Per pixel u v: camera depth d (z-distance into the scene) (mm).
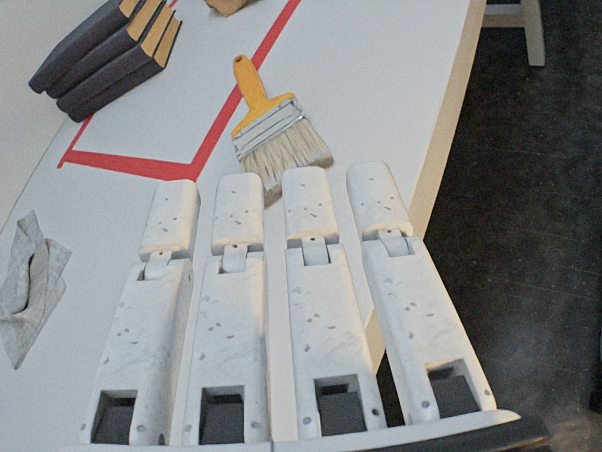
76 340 395
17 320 441
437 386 69
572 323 805
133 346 77
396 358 77
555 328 820
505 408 796
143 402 67
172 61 593
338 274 92
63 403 362
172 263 100
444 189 1122
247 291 89
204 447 53
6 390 427
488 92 1197
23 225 600
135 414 65
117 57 560
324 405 68
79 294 429
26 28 625
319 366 72
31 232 573
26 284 486
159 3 602
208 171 411
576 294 827
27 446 361
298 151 336
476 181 1085
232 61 499
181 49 599
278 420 255
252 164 357
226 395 79
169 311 86
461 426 52
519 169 1036
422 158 297
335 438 53
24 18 616
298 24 468
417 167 295
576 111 1020
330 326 80
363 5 426
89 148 597
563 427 715
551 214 940
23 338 448
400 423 891
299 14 480
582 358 760
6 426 396
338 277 91
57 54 560
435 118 308
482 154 1112
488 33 1308
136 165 491
